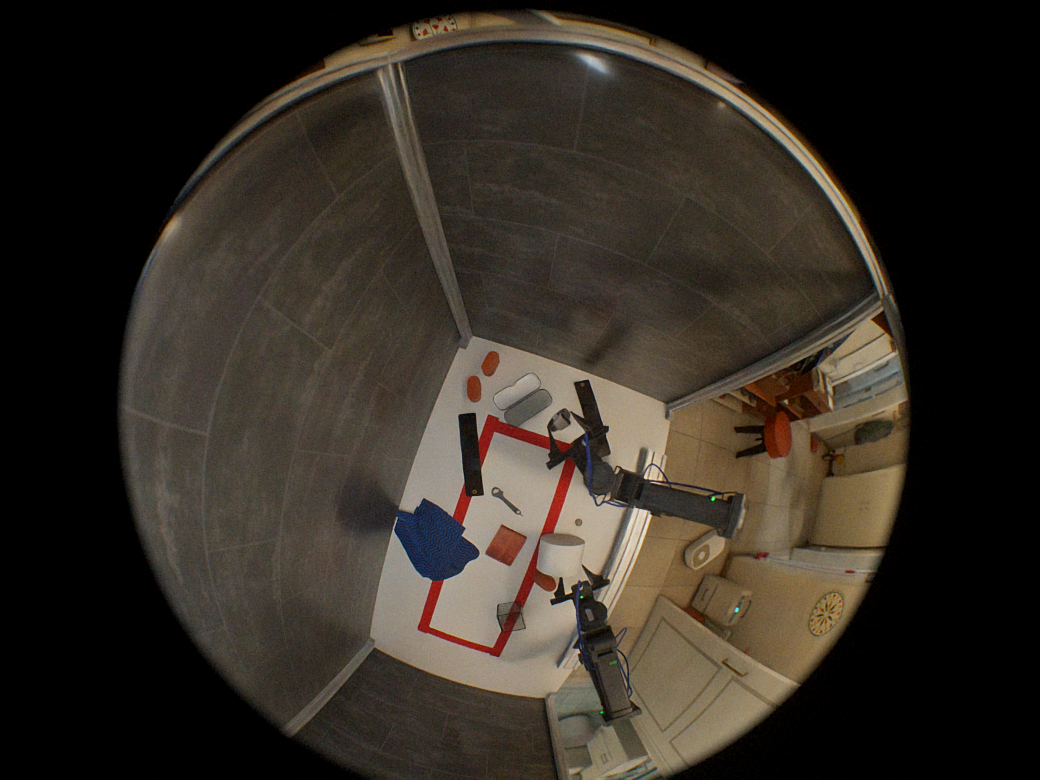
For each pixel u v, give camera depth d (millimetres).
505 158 226
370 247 281
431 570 663
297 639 209
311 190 131
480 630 634
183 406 72
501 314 666
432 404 783
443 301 602
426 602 655
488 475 759
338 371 326
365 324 352
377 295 352
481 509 735
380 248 303
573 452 531
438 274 513
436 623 635
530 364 838
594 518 730
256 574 163
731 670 315
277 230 123
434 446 776
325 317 260
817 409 966
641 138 135
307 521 304
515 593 673
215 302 87
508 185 275
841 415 985
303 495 292
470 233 399
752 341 343
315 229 173
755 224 148
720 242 216
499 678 573
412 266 409
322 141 89
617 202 247
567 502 742
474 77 89
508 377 827
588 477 447
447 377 825
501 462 768
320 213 165
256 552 174
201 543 74
